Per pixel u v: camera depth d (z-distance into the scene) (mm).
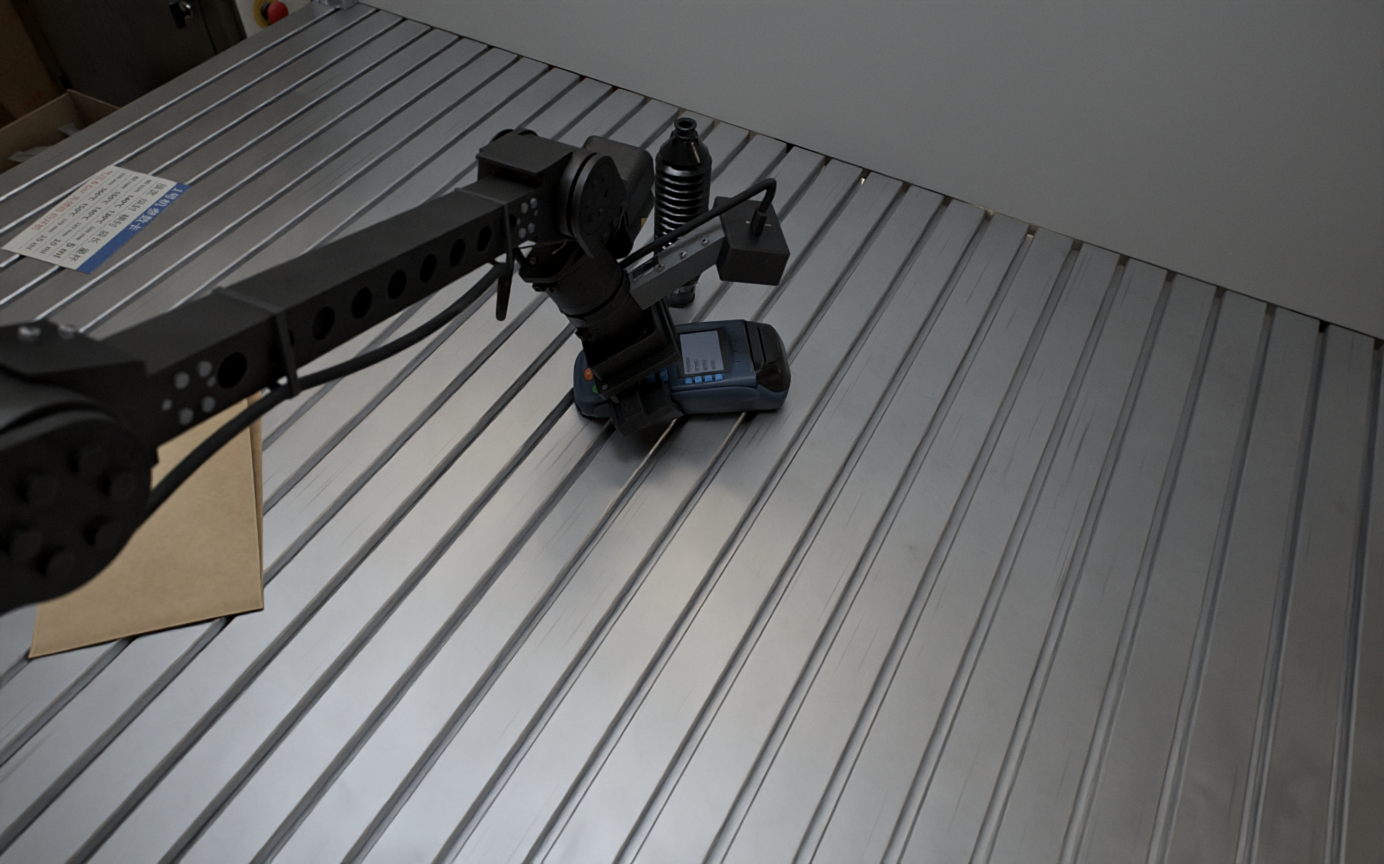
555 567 698
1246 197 856
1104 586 697
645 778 597
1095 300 906
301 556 699
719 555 710
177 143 1044
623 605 692
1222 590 697
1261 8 755
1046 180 942
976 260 941
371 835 582
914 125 976
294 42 1195
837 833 578
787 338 862
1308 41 754
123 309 879
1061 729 624
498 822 578
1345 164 798
